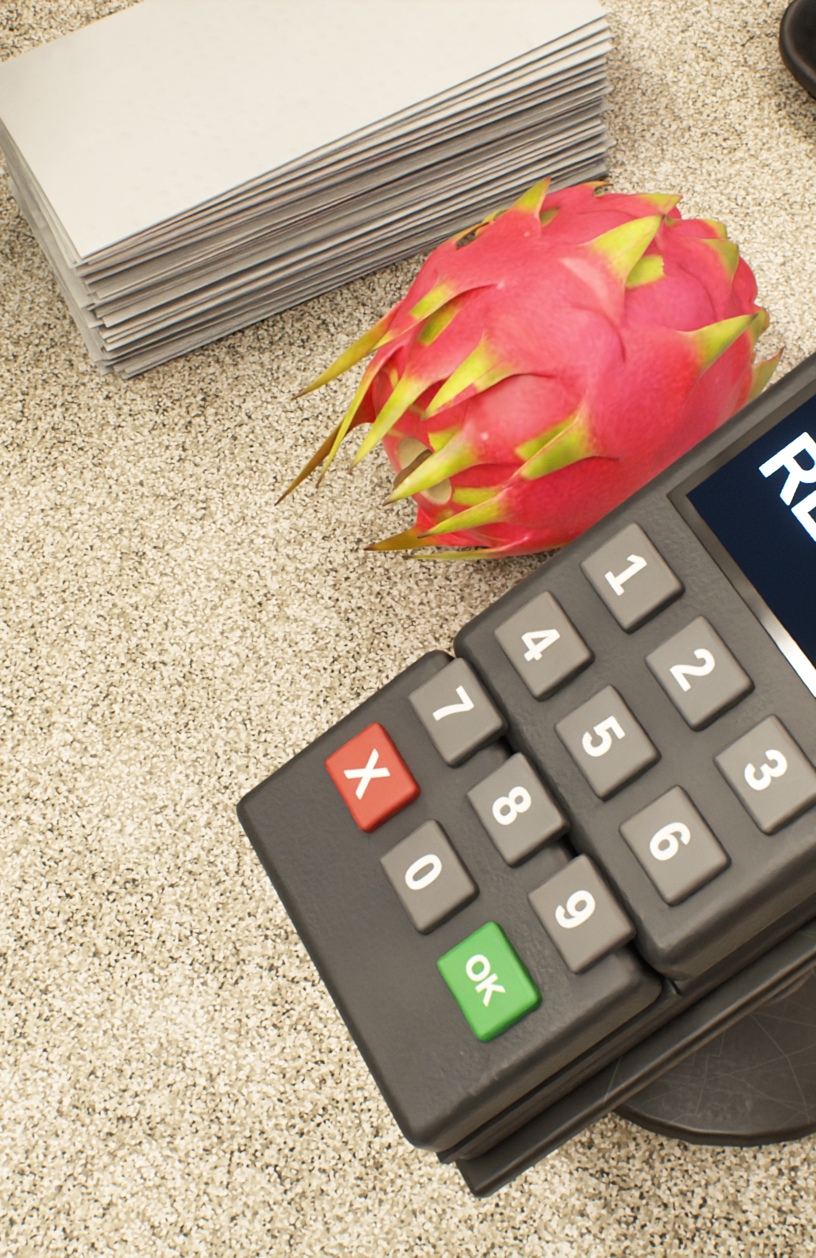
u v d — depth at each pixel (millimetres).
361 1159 465
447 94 564
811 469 376
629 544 386
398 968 383
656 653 376
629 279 486
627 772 371
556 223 498
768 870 357
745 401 530
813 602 367
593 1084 388
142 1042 485
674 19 650
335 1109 471
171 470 575
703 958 365
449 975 375
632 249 482
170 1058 482
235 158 558
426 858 384
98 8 681
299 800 405
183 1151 470
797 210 602
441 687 395
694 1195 453
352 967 388
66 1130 475
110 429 585
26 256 624
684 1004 379
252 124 564
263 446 576
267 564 554
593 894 367
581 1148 461
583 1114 388
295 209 572
